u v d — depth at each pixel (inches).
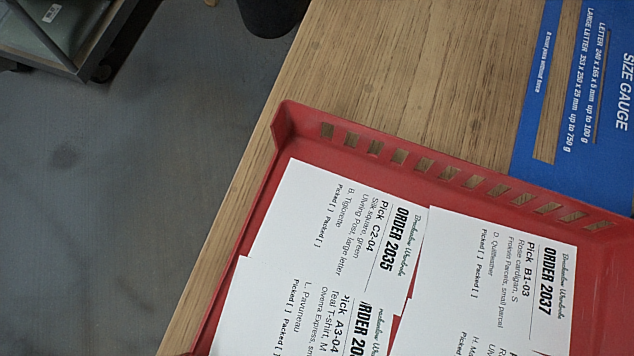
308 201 14.77
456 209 15.05
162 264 47.87
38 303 45.60
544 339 13.63
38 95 54.30
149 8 60.12
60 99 54.29
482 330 13.58
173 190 50.98
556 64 17.75
